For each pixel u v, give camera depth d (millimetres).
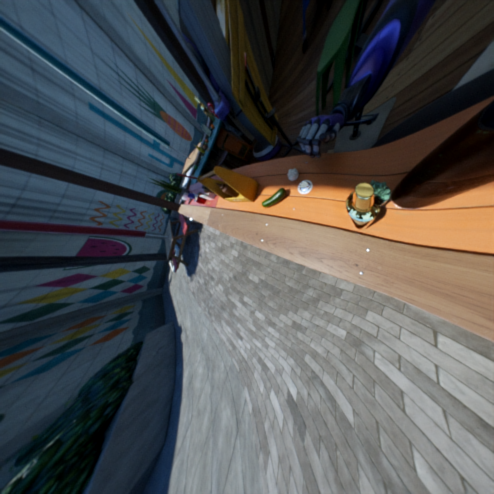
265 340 1556
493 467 779
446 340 800
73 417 2719
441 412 818
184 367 2739
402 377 868
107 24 4187
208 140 1836
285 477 1237
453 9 1156
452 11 1155
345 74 1549
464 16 1112
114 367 3080
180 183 5070
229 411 1713
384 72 445
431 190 241
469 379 781
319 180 508
